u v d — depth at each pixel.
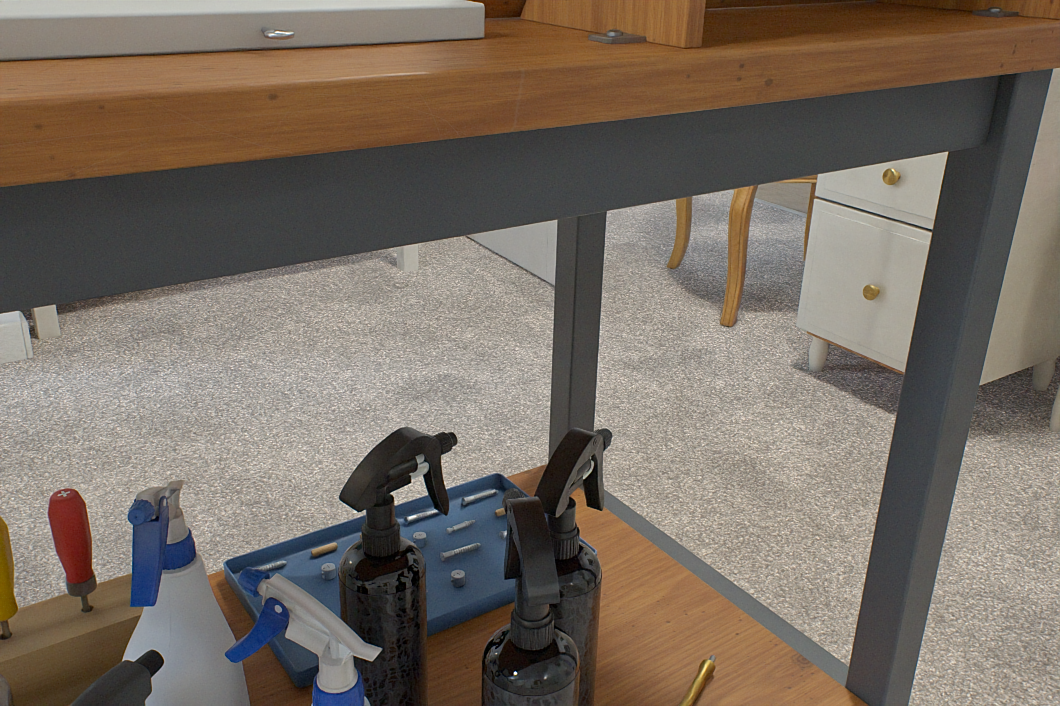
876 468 1.850
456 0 0.536
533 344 2.331
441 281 2.704
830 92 0.574
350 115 0.414
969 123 0.729
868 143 0.673
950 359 0.813
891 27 0.636
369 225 0.483
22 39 0.414
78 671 0.932
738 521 1.676
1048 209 1.890
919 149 0.707
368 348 2.285
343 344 2.302
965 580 1.547
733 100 0.533
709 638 1.042
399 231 0.493
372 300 2.562
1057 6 0.695
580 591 0.817
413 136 0.433
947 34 0.615
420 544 1.166
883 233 1.957
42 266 0.406
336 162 0.462
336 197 0.468
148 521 0.728
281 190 0.452
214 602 0.815
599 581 0.835
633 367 2.228
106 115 0.362
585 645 0.843
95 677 0.944
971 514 1.717
